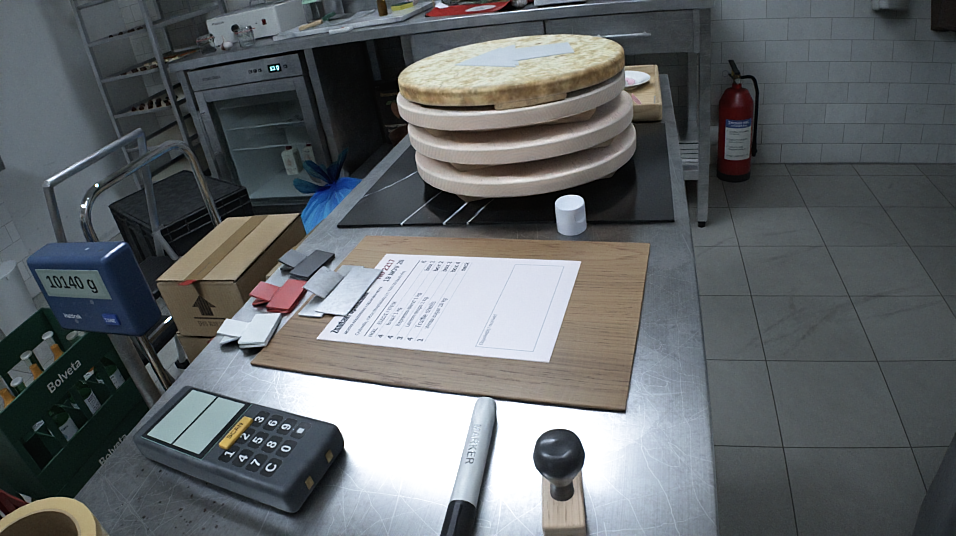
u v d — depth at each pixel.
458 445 0.397
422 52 2.217
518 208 0.691
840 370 1.535
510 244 0.620
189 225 2.149
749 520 1.206
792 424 1.411
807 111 2.587
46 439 1.260
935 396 1.375
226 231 1.395
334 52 2.636
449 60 0.768
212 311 1.232
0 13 2.440
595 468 0.362
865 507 1.161
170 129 3.152
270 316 0.561
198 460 0.383
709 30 1.935
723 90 2.648
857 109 2.514
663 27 1.955
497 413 0.418
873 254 1.977
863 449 1.295
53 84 2.788
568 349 0.462
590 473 0.360
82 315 0.931
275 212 2.810
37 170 2.726
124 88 3.269
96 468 1.327
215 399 0.435
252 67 2.432
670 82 2.695
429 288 0.568
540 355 0.460
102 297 0.887
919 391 1.403
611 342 0.461
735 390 1.552
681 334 0.460
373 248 0.659
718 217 2.380
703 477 0.341
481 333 0.495
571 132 0.653
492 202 0.715
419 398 0.443
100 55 3.077
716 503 0.324
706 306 1.890
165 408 0.434
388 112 2.910
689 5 1.884
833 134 2.605
